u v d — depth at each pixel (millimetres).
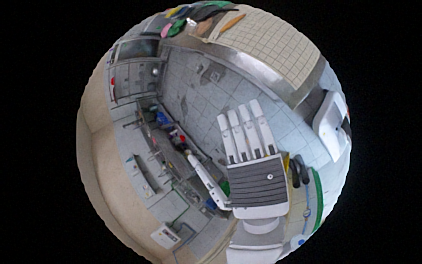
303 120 622
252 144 109
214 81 1092
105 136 1234
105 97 892
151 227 850
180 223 1210
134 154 1602
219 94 1146
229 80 967
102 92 705
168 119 2124
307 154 684
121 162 1296
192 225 1278
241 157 115
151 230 798
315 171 584
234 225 1013
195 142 2027
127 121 1915
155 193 1312
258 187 82
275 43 117
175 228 1084
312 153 629
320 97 369
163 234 724
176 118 2134
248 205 80
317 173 561
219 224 1190
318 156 566
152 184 1472
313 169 603
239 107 122
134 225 645
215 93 1176
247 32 139
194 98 1464
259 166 90
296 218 352
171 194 1552
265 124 102
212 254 517
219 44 223
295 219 352
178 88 1612
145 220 891
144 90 1924
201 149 1994
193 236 1091
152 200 1262
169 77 1645
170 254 492
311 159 652
